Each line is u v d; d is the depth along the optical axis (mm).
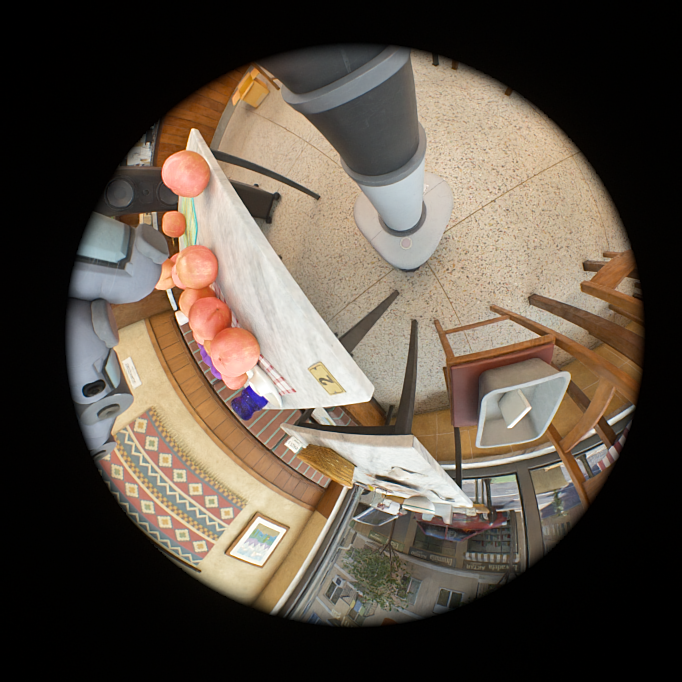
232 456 560
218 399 646
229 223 123
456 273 591
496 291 524
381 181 147
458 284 610
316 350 147
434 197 320
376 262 749
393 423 1237
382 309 435
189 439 424
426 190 318
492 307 545
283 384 236
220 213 122
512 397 271
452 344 759
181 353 583
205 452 458
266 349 206
